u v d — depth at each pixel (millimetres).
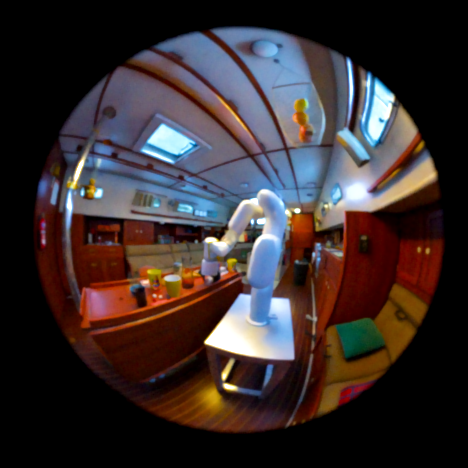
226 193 2525
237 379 416
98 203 989
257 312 447
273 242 379
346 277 577
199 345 523
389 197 267
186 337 457
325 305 812
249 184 1987
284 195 2426
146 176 1456
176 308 457
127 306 323
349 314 507
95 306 195
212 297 669
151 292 515
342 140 389
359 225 552
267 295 447
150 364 218
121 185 1276
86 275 712
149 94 268
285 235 3073
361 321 343
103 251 1049
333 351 316
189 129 725
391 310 222
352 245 576
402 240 301
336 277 733
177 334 415
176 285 528
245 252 3516
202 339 554
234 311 550
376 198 391
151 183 1747
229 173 1604
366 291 469
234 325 435
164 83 230
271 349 284
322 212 2324
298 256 4088
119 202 1322
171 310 431
